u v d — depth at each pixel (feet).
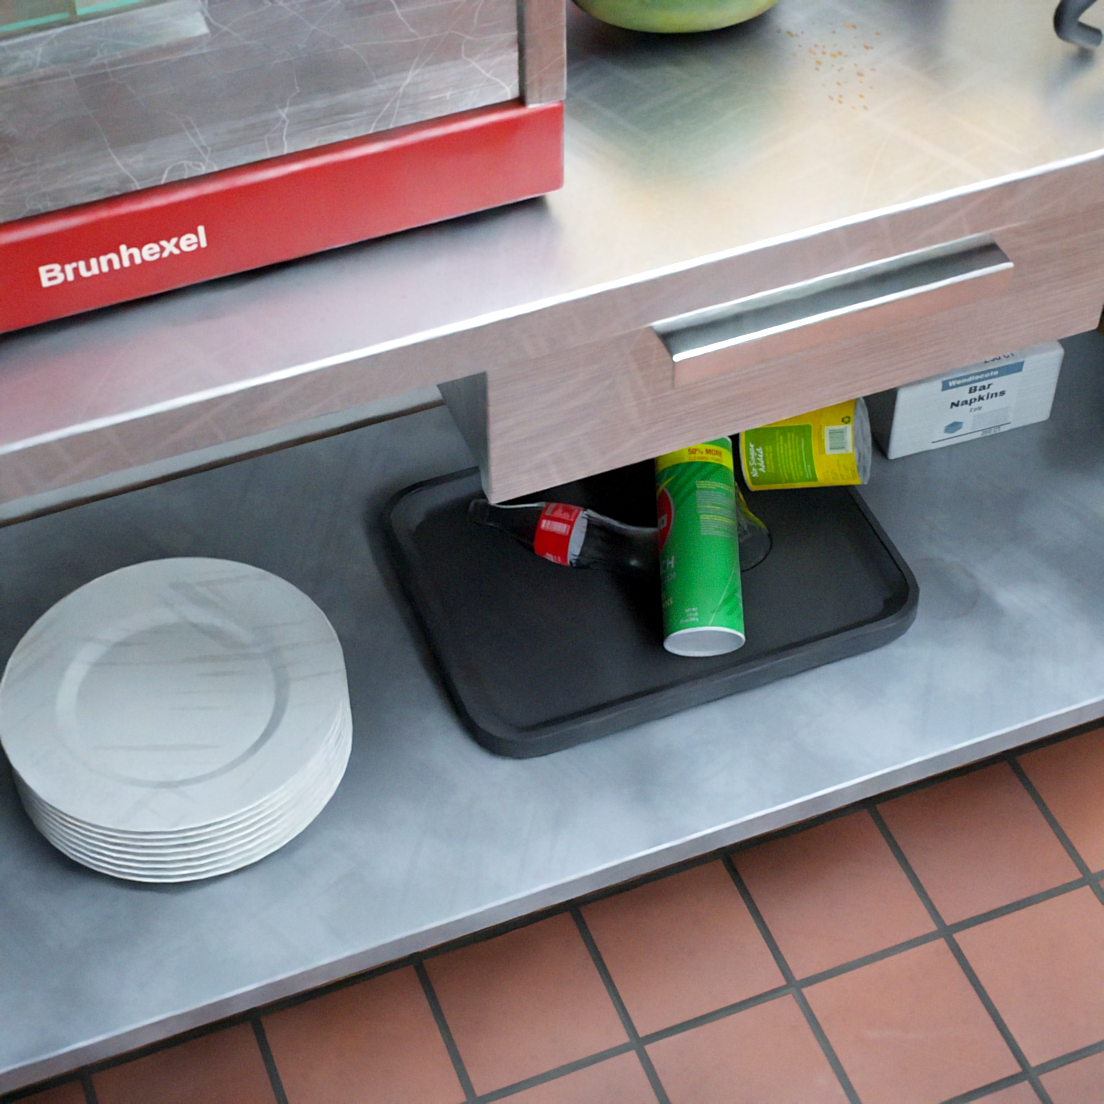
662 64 4.241
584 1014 6.135
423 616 5.814
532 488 4.233
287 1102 5.956
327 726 5.320
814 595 5.934
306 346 3.698
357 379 3.728
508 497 4.225
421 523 6.124
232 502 6.233
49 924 5.282
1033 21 4.331
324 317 3.747
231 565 5.680
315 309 3.762
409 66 3.596
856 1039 6.076
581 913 6.360
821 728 5.671
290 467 6.327
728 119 4.120
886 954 6.261
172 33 3.327
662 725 5.681
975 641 5.867
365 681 5.786
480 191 3.834
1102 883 6.420
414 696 5.751
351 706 5.730
